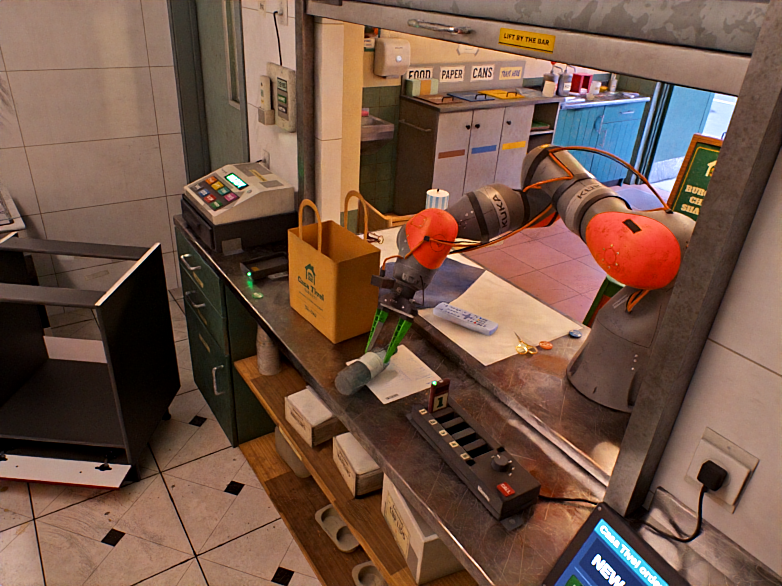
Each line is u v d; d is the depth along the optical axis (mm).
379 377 1477
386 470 1236
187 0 2962
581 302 3806
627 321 1318
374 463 1629
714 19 810
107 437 2222
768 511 952
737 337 930
